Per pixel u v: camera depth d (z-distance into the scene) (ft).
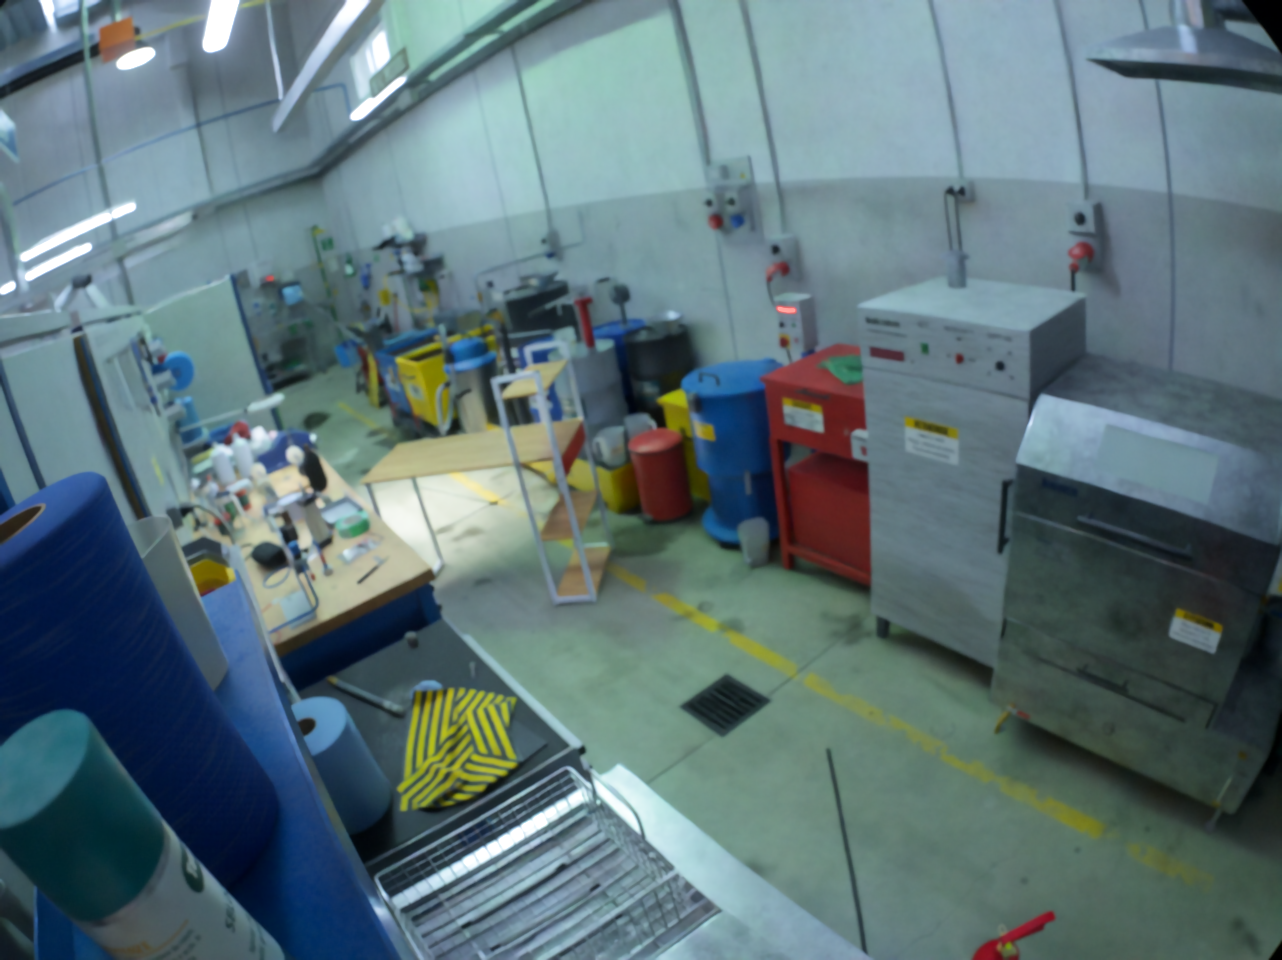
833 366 8.790
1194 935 3.596
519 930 2.908
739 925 2.770
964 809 5.968
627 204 13.411
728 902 2.917
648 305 14.328
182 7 22.645
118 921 0.508
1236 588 3.816
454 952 2.994
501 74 14.790
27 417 2.570
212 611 2.151
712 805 6.876
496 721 5.091
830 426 8.585
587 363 12.637
